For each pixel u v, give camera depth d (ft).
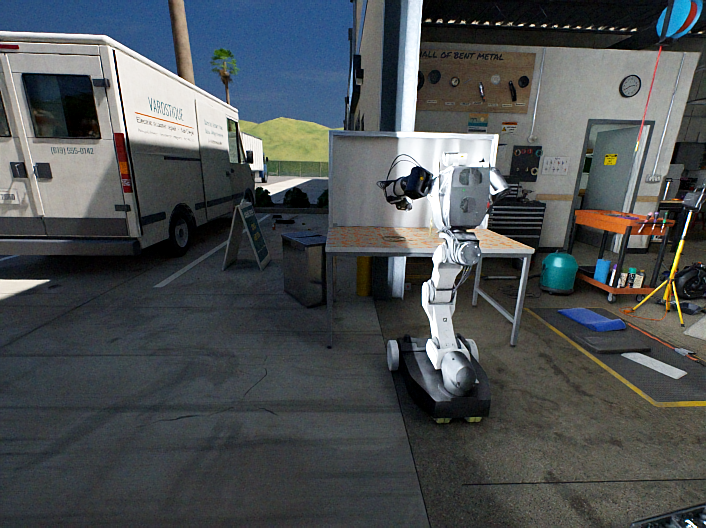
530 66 15.813
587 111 16.522
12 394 6.354
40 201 11.854
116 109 11.190
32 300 10.668
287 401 6.324
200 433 5.526
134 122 12.074
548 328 9.508
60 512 4.233
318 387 6.745
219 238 20.303
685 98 16.547
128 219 12.197
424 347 7.133
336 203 9.981
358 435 5.555
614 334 8.904
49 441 5.304
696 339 9.054
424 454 5.211
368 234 8.977
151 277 13.068
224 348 8.109
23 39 10.555
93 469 4.836
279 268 14.575
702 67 20.096
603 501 4.525
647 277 14.416
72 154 11.516
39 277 12.798
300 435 5.529
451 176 5.279
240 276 13.411
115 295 11.214
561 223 18.045
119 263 14.805
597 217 11.810
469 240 5.533
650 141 17.011
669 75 16.224
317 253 10.205
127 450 5.169
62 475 4.733
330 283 7.735
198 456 5.089
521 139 16.758
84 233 12.243
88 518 4.169
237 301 10.934
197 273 13.668
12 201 11.830
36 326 8.992
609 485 4.759
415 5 9.192
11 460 4.953
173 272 13.730
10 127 11.206
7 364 7.287
